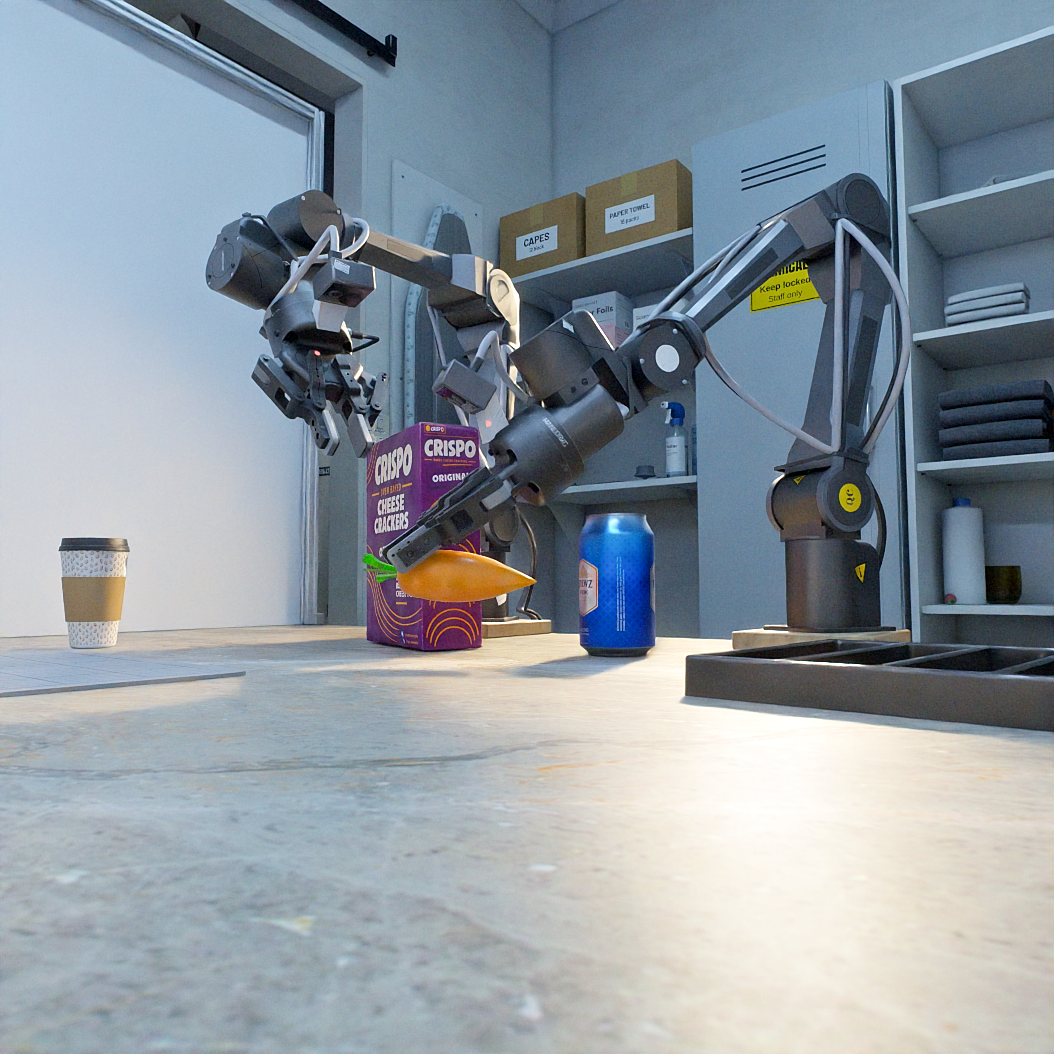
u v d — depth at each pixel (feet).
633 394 2.389
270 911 0.521
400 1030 0.381
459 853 0.633
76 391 3.625
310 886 0.564
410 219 7.588
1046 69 5.901
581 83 9.299
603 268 7.965
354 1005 0.403
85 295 3.673
